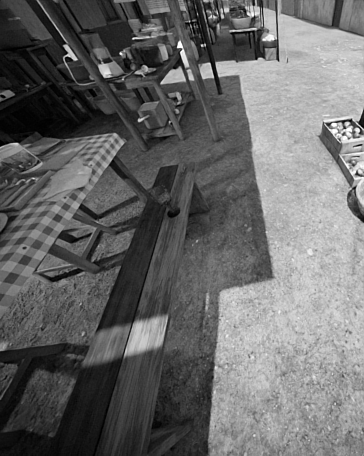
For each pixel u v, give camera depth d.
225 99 3.331
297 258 1.274
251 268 1.246
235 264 1.272
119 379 0.608
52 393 0.895
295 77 3.957
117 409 0.563
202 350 0.970
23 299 1.194
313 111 2.798
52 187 0.846
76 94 2.794
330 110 2.791
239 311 1.080
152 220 1.045
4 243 0.655
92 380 0.610
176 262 0.870
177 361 0.946
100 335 0.693
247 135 2.429
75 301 1.167
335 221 1.459
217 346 0.979
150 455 0.550
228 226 1.486
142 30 2.019
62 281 1.255
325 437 0.761
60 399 0.879
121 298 0.776
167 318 0.719
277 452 0.742
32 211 0.752
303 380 0.877
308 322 1.026
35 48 2.440
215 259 1.303
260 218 1.521
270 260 1.275
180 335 1.019
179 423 0.790
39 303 1.172
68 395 0.886
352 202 1.578
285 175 1.862
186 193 1.176
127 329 0.701
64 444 0.524
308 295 1.117
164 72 2.158
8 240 0.662
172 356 0.961
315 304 1.083
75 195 0.863
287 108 2.923
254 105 3.073
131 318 0.725
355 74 3.860
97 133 2.712
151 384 0.596
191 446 0.764
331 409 0.811
